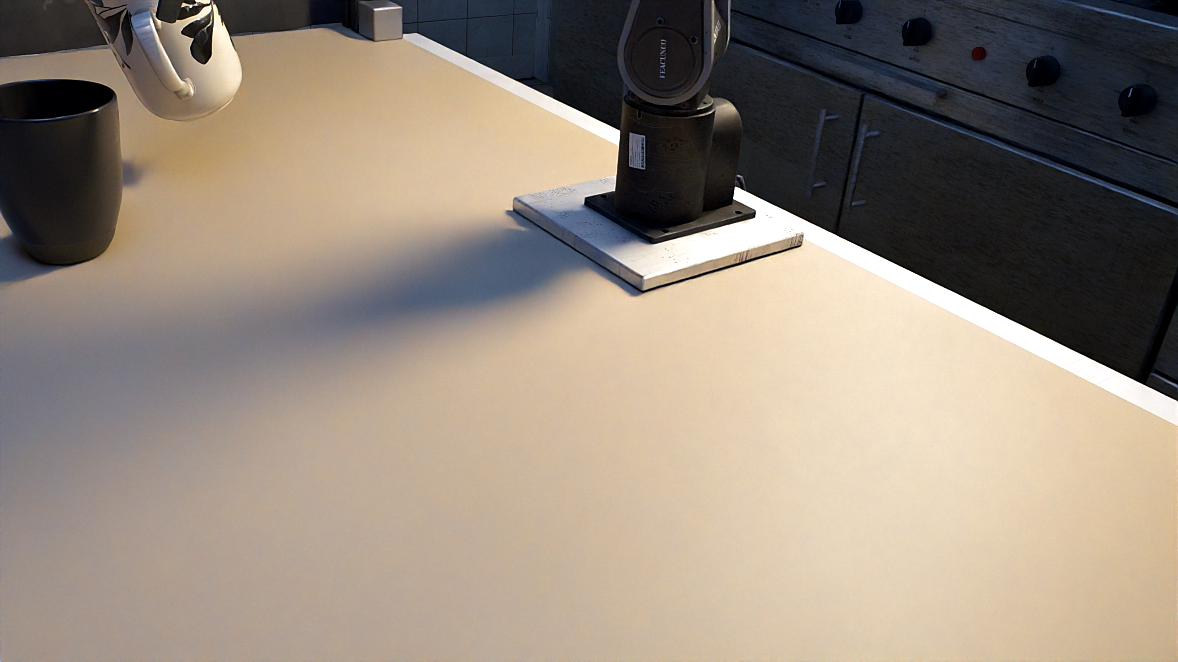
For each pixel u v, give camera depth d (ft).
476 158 2.832
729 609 1.407
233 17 3.742
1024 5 5.021
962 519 1.611
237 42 3.674
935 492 1.667
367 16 3.798
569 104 8.520
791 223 2.616
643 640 1.347
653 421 1.787
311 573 1.410
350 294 2.107
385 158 2.784
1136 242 4.798
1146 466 1.772
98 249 2.149
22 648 1.261
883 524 1.587
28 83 2.119
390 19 3.802
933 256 5.773
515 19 13.030
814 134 6.295
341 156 2.774
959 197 5.543
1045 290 5.246
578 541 1.505
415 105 3.194
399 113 3.117
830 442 1.769
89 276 2.096
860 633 1.384
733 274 2.313
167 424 1.680
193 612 1.333
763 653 1.342
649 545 1.508
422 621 1.348
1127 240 4.832
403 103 3.203
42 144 1.947
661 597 1.418
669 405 1.834
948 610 1.434
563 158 2.879
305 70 3.435
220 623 1.320
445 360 1.912
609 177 2.675
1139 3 5.817
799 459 1.720
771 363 1.986
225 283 2.111
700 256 2.296
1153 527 1.626
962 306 2.278
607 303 2.151
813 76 6.195
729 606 1.412
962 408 1.893
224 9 3.702
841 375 1.965
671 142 2.293
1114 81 4.783
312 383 1.815
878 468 1.713
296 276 2.159
